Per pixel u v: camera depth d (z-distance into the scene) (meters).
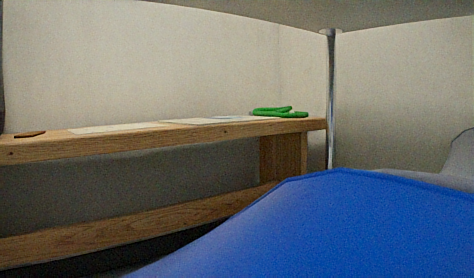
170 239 1.230
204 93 1.293
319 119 1.208
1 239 0.674
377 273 0.080
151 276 0.105
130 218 0.917
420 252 0.082
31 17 0.849
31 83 0.870
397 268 0.079
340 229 0.105
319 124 1.210
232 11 0.803
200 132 0.878
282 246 0.105
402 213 0.102
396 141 1.036
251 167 1.482
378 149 1.104
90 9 0.974
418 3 0.641
